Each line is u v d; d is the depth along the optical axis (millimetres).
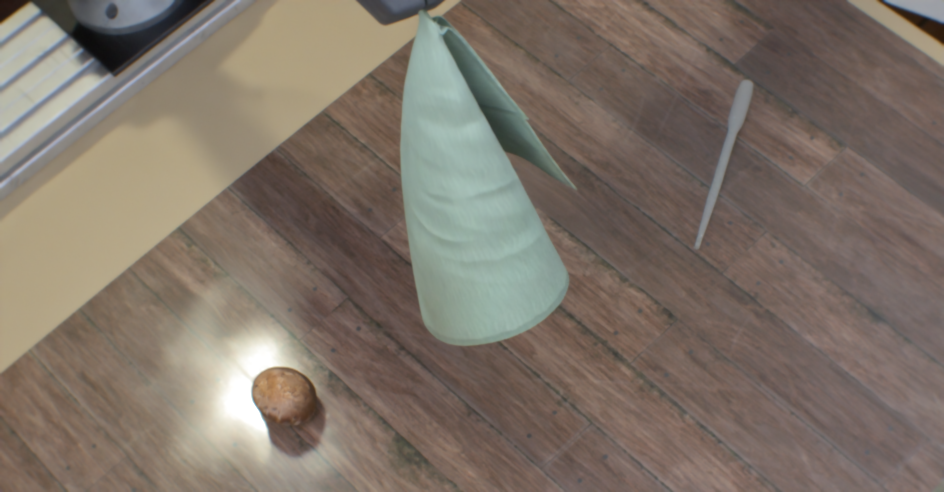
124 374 1275
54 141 1379
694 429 1202
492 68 1388
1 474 1241
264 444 1232
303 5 1447
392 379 1249
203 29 1427
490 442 1214
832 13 1382
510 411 1225
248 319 1288
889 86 1338
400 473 1208
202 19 1429
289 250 1317
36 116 1364
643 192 1310
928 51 1353
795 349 1226
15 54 1402
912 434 1181
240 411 1248
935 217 1271
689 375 1224
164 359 1278
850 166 1303
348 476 1211
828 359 1219
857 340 1224
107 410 1260
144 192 1362
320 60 1413
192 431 1243
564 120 1353
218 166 1367
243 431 1239
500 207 934
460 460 1209
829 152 1311
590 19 1404
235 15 1445
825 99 1338
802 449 1184
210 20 1428
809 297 1247
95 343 1292
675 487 1180
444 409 1231
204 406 1253
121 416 1256
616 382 1228
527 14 1414
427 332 1266
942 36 2237
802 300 1246
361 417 1235
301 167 1357
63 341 1296
